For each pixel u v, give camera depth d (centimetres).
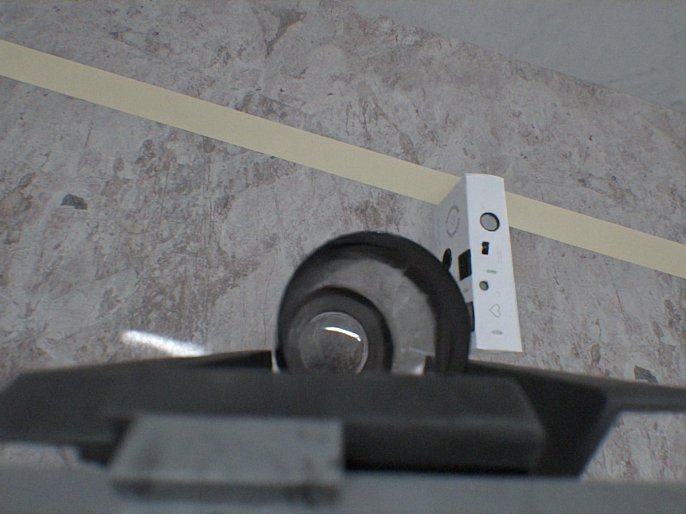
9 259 23.4
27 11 30.7
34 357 21.7
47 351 21.9
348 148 29.9
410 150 30.7
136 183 26.4
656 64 33.3
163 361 6.9
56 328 22.4
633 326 27.6
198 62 31.1
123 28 31.4
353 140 30.3
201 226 25.9
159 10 32.6
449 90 33.8
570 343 26.4
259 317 24.2
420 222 28.4
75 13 31.3
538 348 26.0
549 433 6.0
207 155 28.0
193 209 26.3
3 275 23.1
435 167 30.4
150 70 30.2
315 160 29.1
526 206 30.2
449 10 33.9
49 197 25.2
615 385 5.2
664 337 27.6
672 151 34.7
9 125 26.8
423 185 29.6
